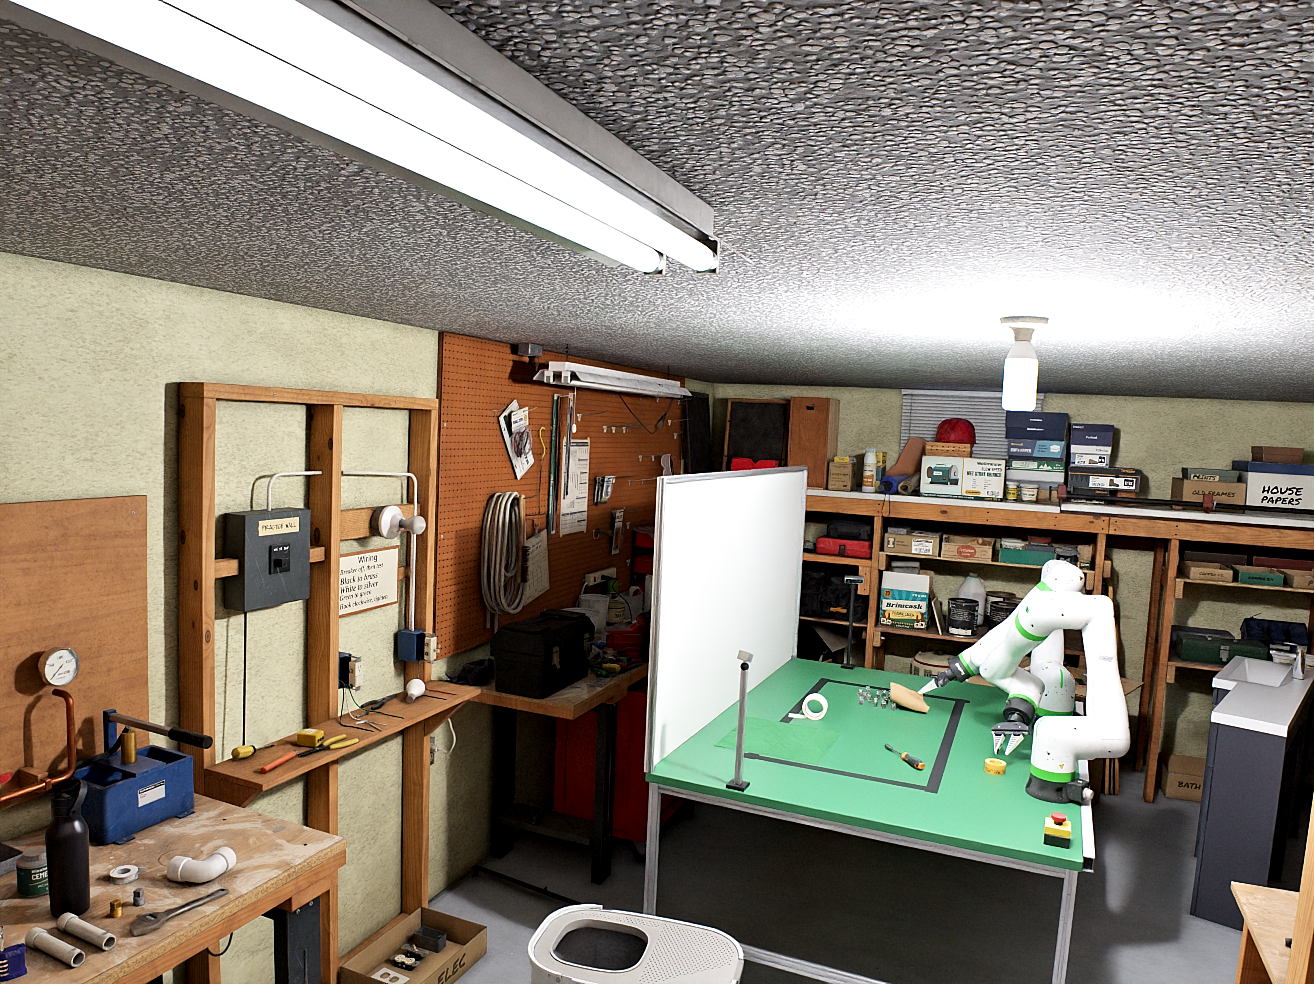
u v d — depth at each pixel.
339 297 2.368
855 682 4.038
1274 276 1.471
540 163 0.785
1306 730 4.130
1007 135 0.877
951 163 0.980
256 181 1.184
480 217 1.360
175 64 0.545
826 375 4.668
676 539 2.972
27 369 1.856
